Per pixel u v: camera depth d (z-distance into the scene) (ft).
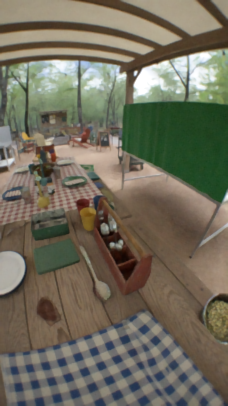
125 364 0.883
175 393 0.466
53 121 34.114
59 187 4.341
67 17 2.725
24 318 1.272
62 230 2.577
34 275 1.859
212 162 3.328
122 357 0.959
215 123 2.862
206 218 6.838
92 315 1.431
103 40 4.836
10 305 1.378
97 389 0.631
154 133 5.380
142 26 3.337
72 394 0.561
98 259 2.201
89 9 2.354
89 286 1.789
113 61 7.693
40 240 2.489
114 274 1.827
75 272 1.975
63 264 2.018
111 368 0.848
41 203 3.318
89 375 0.770
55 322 1.304
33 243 2.411
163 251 3.439
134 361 0.905
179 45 3.681
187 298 2.286
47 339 1.101
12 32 2.780
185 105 3.577
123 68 7.957
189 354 0.877
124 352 1.010
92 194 3.985
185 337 1.079
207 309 1.777
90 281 1.858
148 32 3.757
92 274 1.961
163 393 0.507
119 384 0.681
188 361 0.740
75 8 2.227
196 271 4.239
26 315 1.331
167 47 4.257
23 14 1.960
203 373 0.623
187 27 2.719
